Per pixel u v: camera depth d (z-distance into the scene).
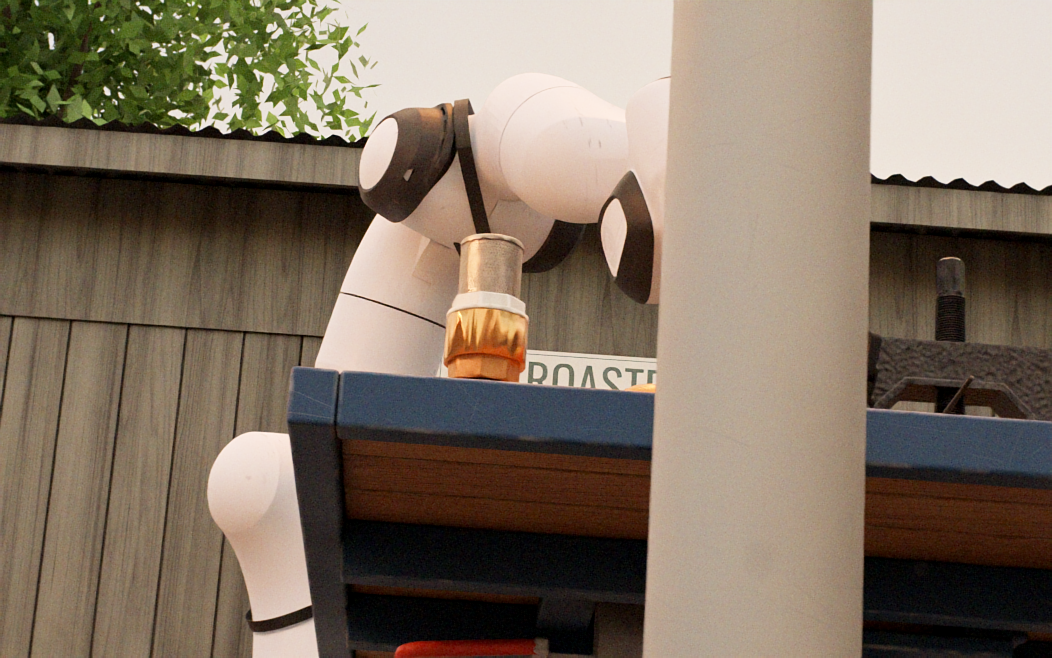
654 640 0.557
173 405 6.302
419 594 1.711
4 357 6.327
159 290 6.387
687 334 0.573
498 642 1.573
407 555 1.523
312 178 6.220
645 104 1.922
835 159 0.583
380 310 2.357
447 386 1.310
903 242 6.497
